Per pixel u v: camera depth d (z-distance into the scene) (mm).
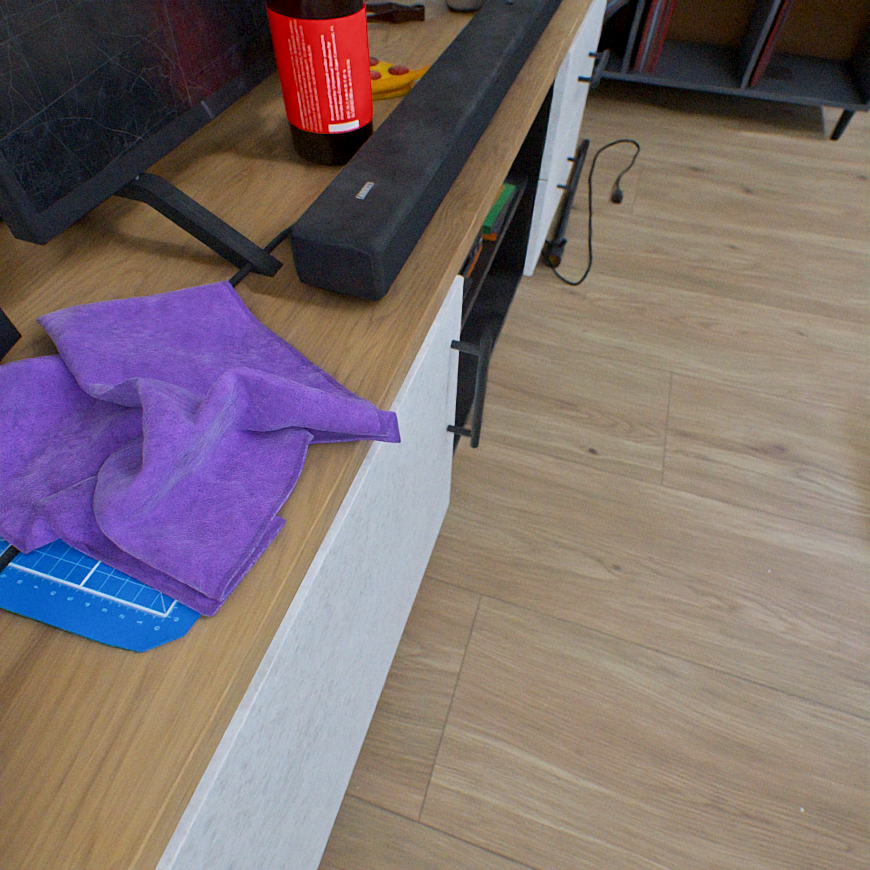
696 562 917
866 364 1218
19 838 228
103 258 464
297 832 445
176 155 573
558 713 770
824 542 947
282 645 303
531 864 670
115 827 230
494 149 605
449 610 854
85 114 378
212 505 311
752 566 916
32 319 416
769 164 1765
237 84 514
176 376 367
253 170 561
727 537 947
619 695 787
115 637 274
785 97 1802
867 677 815
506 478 1008
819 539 950
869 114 2004
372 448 386
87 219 498
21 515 307
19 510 309
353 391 382
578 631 840
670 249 1471
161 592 288
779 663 822
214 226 447
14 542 297
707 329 1278
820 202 1630
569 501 981
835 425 1108
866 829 703
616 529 950
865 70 1836
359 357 403
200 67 466
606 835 689
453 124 513
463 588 876
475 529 941
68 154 374
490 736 750
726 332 1272
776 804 715
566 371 1183
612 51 2005
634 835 690
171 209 436
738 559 922
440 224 513
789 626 856
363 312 434
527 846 680
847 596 889
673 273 1407
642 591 882
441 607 856
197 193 531
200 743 251
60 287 439
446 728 754
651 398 1141
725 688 798
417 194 447
